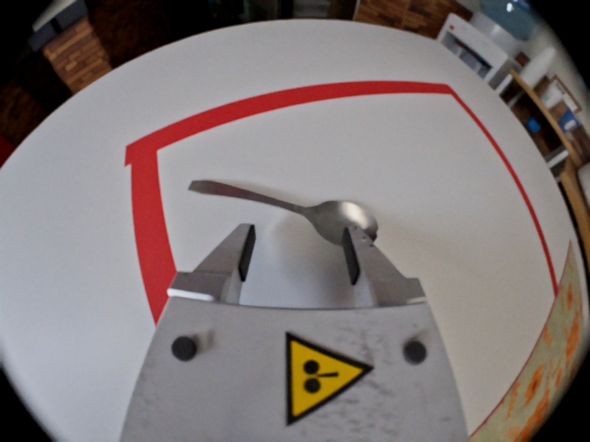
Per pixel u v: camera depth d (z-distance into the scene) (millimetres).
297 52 204
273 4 1058
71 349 77
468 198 146
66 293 92
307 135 151
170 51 208
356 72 196
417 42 300
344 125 159
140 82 177
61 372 65
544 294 115
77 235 109
